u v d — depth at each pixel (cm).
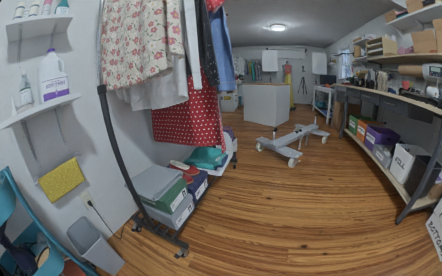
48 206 30.8
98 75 37.0
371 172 107.9
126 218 83.6
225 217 92.8
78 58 45.3
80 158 55.1
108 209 70.2
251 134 236.8
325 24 202.4
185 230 82.2
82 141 56.5
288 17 209.7
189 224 87.1
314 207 89.7
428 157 38.0
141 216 89.9
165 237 64.6
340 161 139.3
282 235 73.9
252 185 123.4
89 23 42.9
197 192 86.7
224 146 84.2
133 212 90.9
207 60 60.2
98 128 66.5
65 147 45.8
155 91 55.8
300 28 258.2
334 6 125.1
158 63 42.1
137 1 35.6
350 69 241.0
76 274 20.5
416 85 60.1
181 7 42.8
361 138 141.8
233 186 124.0
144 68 44.1
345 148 165.6
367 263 34.6
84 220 49.3
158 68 42.7
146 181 66.0
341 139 193.8
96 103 63.4
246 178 133.4
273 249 65.7
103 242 42.1
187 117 85.8
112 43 45.3
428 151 48.3
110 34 43.4
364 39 132.3
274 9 184.4
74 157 48.1
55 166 39.4
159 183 65.3
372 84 102.7
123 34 42.2
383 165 86.7
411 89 53.1
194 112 83.9
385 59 97.8
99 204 64.2
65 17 21.6
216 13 68.5
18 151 18.2
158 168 79.3
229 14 214.4
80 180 50.2
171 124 92.7
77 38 40.1
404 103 54.4
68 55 38.8
